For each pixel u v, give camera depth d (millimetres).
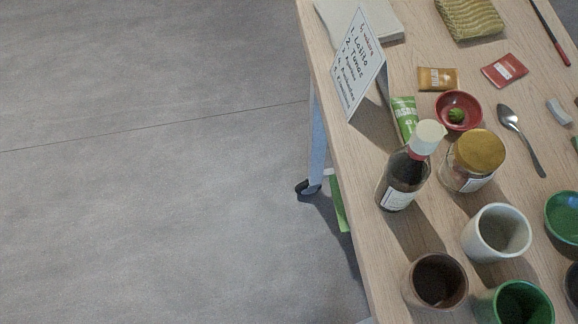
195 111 1696
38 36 1871
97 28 1887
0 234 1490
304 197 1536
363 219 589
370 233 580
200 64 1796
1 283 1418
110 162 1605
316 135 1092
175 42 1848
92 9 1935
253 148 1623
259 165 1592
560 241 572
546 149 631
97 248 1465
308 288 1400
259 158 1604
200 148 1625
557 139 638
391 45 718
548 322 471
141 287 1407
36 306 1386
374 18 721
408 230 581
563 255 564
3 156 1621
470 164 528
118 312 1375
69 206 1532
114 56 1819
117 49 1835
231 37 1856
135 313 1373
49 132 1663
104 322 1362
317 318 1360
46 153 1624
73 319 1367
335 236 1473
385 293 546
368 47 562
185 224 1498
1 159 1616
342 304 1377
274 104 1706
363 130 649
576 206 584
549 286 548
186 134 1652
